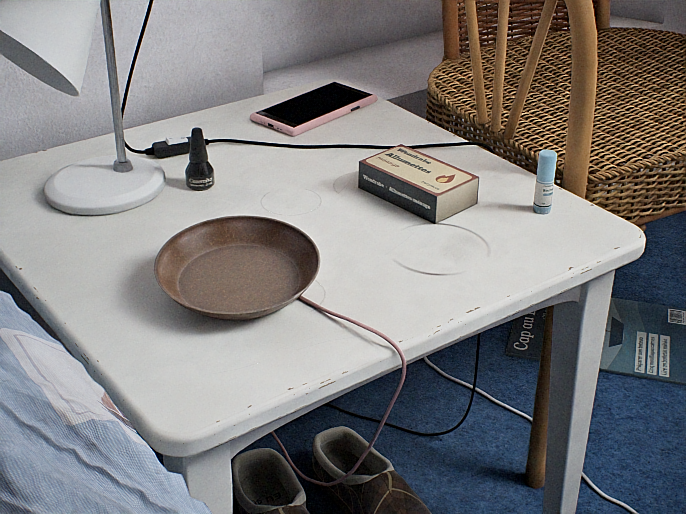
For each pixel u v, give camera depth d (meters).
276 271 0.939
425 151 1.192
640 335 1.648
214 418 0.774
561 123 1.279
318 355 0.845
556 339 1.098
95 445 0.610
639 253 1.017
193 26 1.274
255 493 1.323
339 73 1.610
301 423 1.464
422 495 1.340
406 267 0.967
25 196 1.088
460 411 1.489
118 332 0.871
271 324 0.883
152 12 1.233
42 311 0.912
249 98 1.331
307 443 1.427
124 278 0.947
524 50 1.509
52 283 0.938
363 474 1.352
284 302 0.869
